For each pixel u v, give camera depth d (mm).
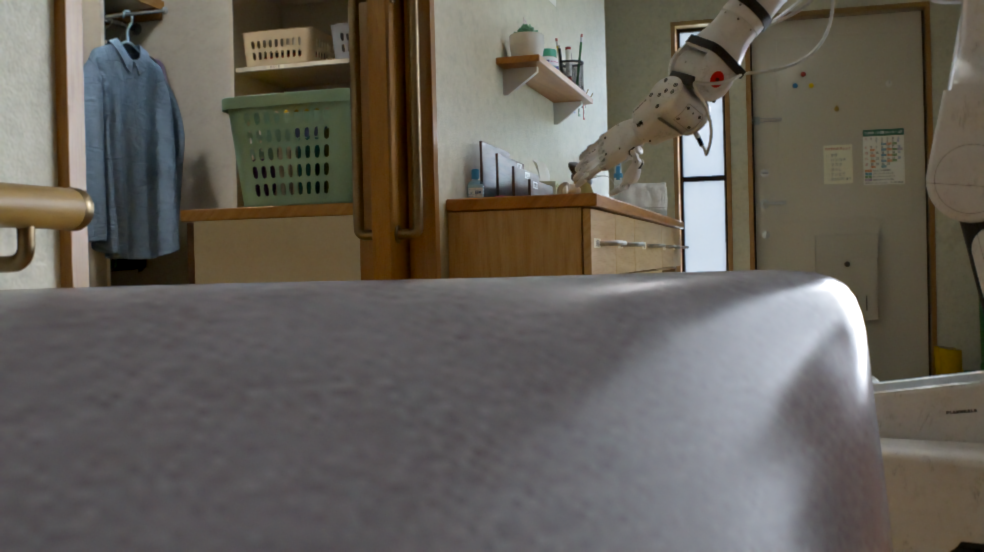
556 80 2562
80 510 128
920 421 1839
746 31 1747
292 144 2085
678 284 228
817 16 5372
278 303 181
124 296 174
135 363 155
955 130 1799
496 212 1933
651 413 189
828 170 5413
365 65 1892
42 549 121
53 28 894
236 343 166
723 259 5600
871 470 232
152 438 142
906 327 5322
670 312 216
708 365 207
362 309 186
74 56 903
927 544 1686
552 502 163
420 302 193
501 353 185
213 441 145
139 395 149
